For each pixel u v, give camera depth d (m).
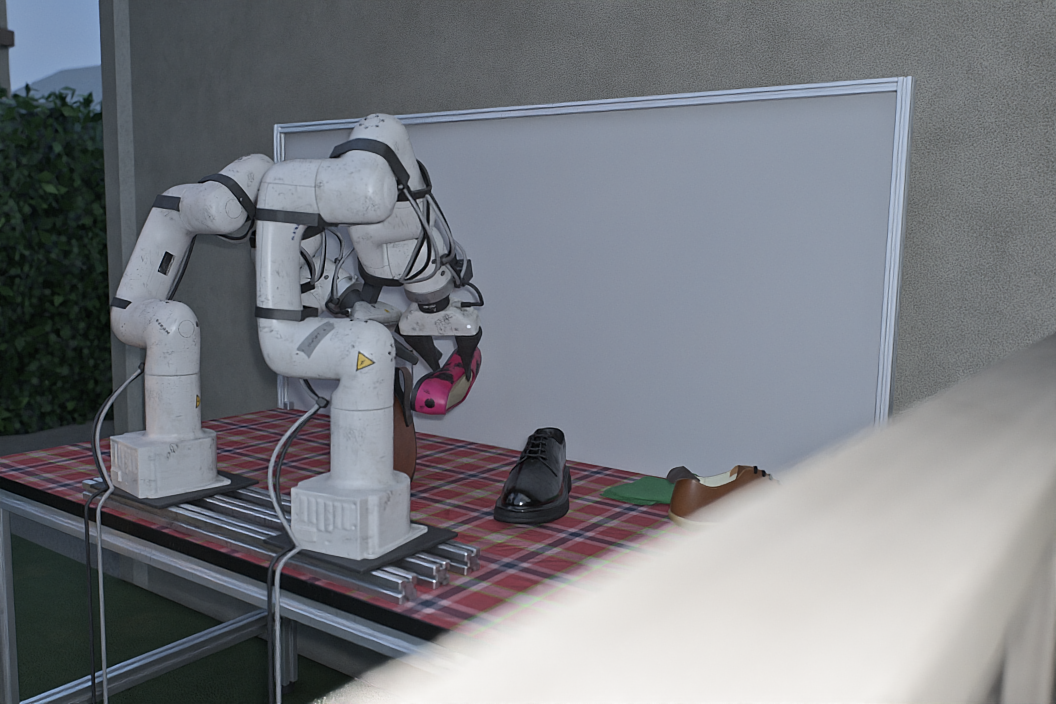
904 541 0.201
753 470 1.388
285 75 2.323
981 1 1.393
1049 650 0.516
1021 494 0.243
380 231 1.287
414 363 1.535
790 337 1.513
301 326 1.168
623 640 0.149
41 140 5.075
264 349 1.173
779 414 1.536
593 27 1.790
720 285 1.576
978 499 0.235
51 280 5.141
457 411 1.943
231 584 1.266
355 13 2.161
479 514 1.435
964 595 0.179
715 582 0.175
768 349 1.537
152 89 2.662
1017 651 0.525
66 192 5.239
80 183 5.293
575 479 1.650
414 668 2.243
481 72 1.960
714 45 1.648
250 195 1.472
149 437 1.404
